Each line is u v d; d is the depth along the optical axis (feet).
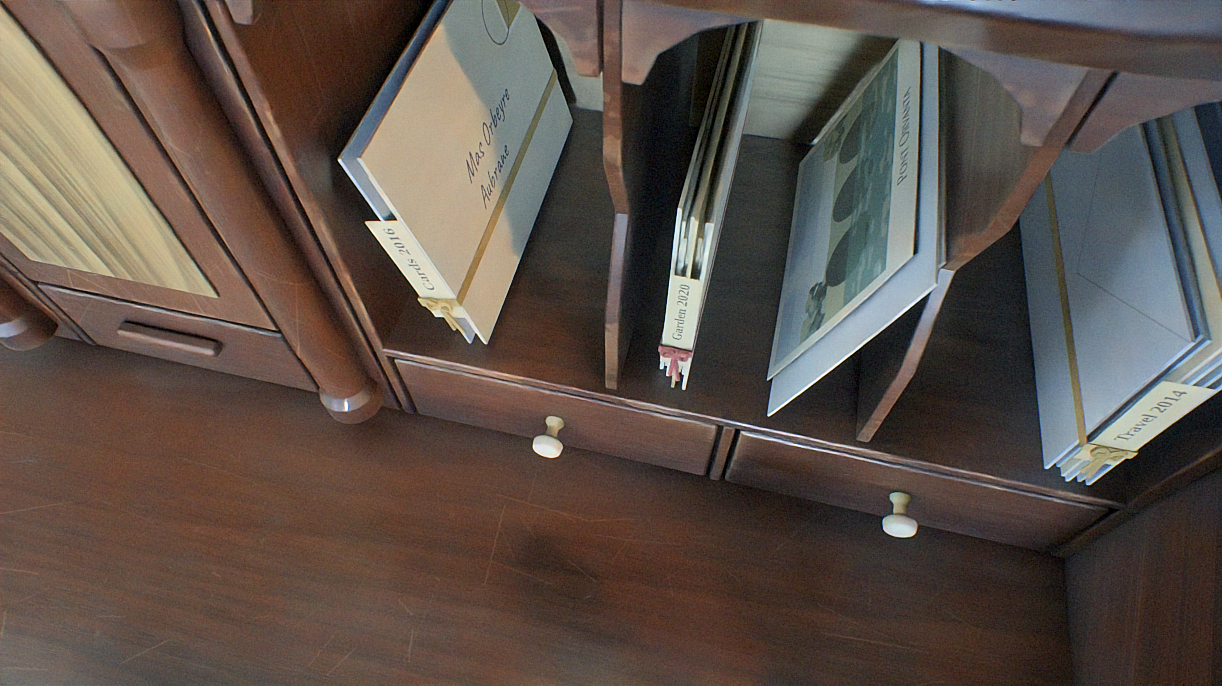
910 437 1.108
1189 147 0.920
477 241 1.135
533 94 1.289
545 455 1.234
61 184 0.994
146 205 0.989
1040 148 0.632
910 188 0.940
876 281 0.933
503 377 1.173
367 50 0.966
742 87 0.956
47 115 0.878
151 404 1.391
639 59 0.643
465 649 1.162
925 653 1.160
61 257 1.169
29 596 1.205
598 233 1.321
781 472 1.220
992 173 0.737
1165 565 0.987
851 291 0.993
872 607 1.197
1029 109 0.597
